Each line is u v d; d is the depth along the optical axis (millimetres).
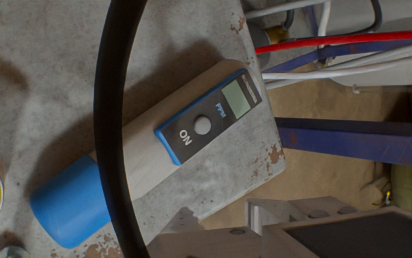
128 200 50
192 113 209
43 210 177
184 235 96
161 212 251
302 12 1200
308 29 1219
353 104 1615
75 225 181
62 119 213
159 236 95
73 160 218
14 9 193
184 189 260
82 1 214
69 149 217
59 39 209
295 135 476
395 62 416
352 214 64
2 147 196
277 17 1143
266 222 143
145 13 236
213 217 1253
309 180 1490
